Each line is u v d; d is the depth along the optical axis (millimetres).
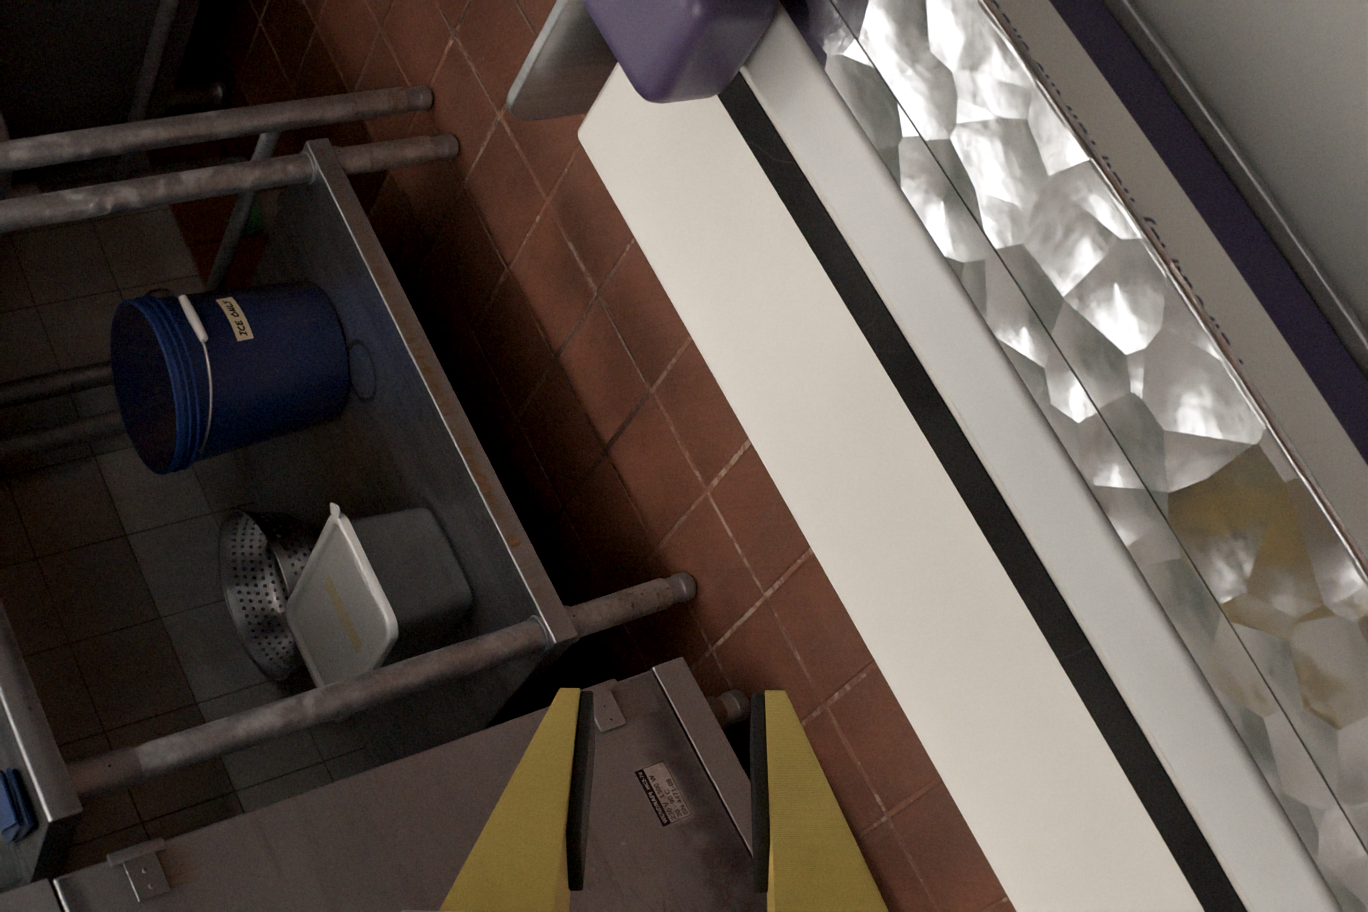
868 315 311
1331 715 242
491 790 1939
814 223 317
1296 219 328
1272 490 242
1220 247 315
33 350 2807
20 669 1808
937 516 310
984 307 280
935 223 284
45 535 2651
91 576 2651
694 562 2301
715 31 292
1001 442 285
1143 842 287
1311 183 324
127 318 2393
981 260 278
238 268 3075
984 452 289
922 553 315
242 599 2748
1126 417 260
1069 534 278
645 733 2066
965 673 313
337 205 2356
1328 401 306
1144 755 282
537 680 2259
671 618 2375
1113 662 276
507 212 2473
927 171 283
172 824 2506
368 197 2792
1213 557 253
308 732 2680
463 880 222
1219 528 251
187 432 2284
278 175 2355
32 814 1791
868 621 331
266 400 2350
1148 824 285
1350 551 234
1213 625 257
